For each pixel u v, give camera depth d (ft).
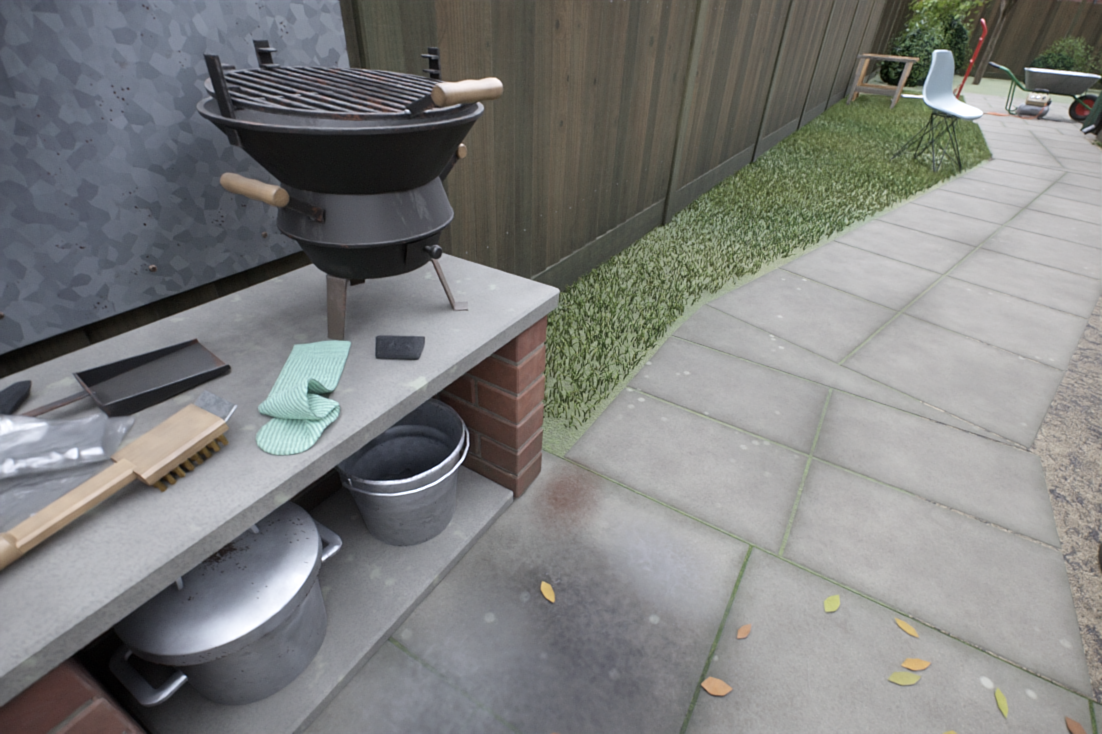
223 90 1.873
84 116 2.223
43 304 2.312
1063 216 11.188
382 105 2.146
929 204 11.393
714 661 3.049
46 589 1.496
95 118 2.256
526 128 5.024
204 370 2.343
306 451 2.006
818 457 4.544
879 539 3.844
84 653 2.884
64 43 2.094
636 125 7.050
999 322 6.875
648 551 3.650
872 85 26.453
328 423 2.083
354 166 2.070
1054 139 19.821
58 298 2.350
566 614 3.236
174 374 2.317
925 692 2.968
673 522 3.876
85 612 1.456
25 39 1.991
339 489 3.795
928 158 15.479
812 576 3.556
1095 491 4.383
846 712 2.858
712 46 8.561
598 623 3.199
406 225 2.372
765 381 5.454
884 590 3.495
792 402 5.178
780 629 3.232
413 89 2.416
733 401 5.140
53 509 1.599
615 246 7.806
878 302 7.175
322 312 2.884
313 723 2.675
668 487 4.162
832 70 20.543
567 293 6.705
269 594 2.324
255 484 1.858
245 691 2.531
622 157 7.015
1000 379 5.729
